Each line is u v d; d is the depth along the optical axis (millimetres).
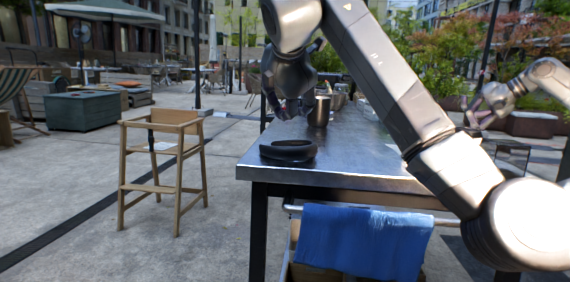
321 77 2875
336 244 816
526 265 404
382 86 502
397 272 824
